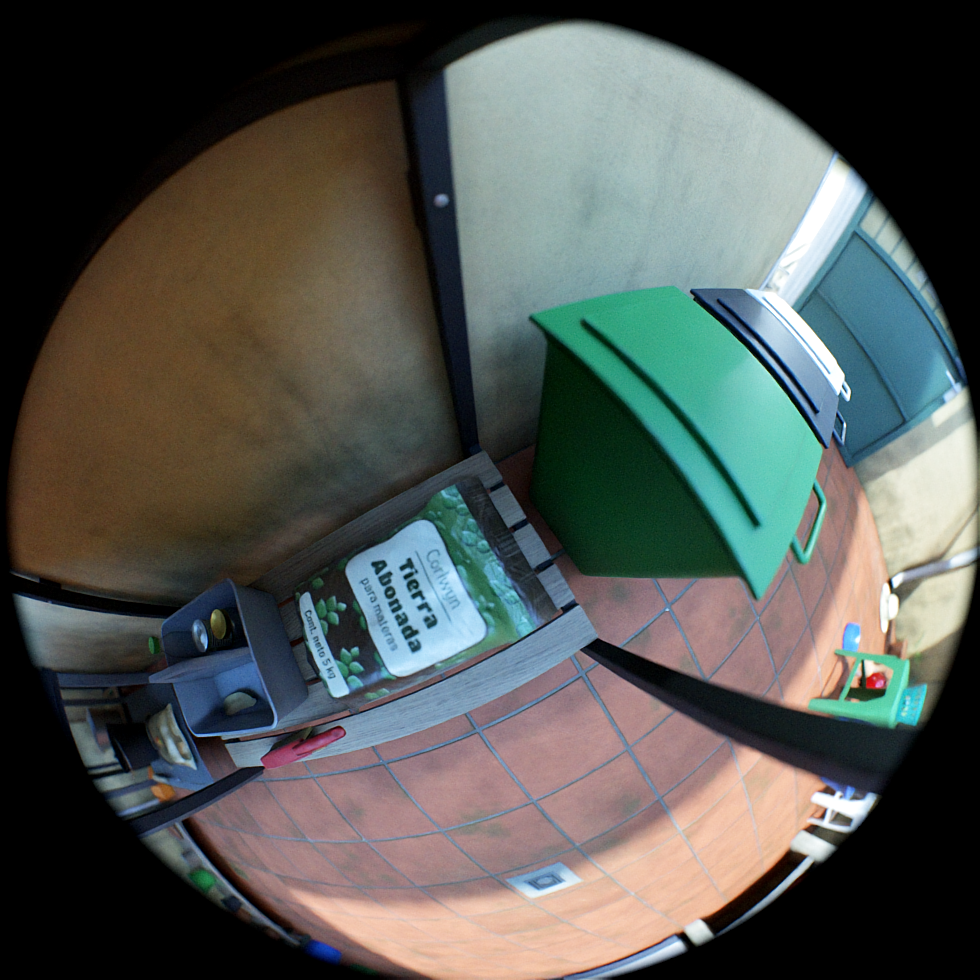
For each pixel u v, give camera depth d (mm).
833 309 457
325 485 431
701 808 343
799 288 614
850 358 503
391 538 378
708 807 337
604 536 403
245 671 346
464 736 516
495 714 536
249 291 128
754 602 590
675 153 104
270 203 76
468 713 538
